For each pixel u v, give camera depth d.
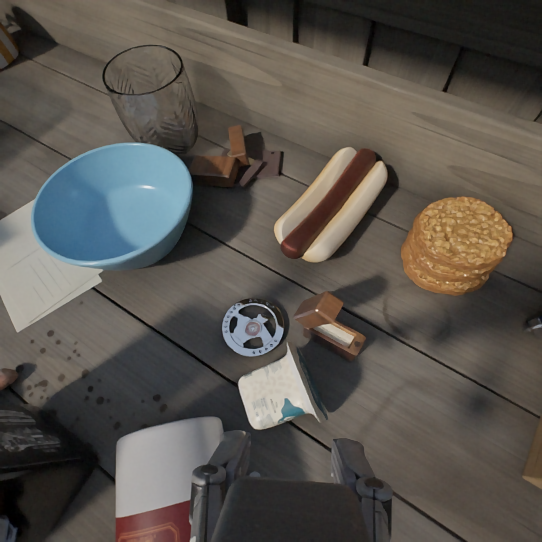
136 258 0.293
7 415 0.246
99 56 0.503
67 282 0.352
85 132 0.449
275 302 0.332
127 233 0.365
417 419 0.282
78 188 0.359
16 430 0.234
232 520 0.050
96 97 0.479
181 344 0.319
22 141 0.448
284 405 0.247
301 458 0.273
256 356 0.305
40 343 0.326
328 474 0.268
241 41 0.344
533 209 0.314
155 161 0.361
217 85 0.414
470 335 0.309
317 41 0.438
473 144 0.296
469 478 0.262
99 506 0.266
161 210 0.375
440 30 0.330
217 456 0.134
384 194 0.382
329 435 0.280
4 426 0.229
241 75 0.380
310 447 0.276
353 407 0.288
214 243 0.365
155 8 0.372
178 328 0.326
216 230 0.372
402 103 0.302
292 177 0.400
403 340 0.311
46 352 0.322
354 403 0.289
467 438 0.274
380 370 0.300
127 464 0.215
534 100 0.353
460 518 0.252
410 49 0.383
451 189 0.346
